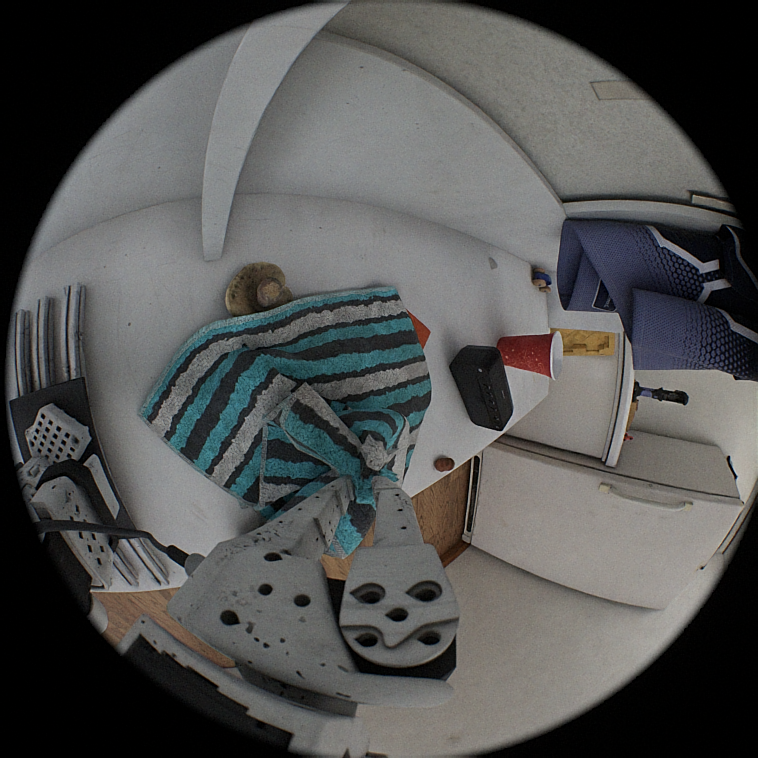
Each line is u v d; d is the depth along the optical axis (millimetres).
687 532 284
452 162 143
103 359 94
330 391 194
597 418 855
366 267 239
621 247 165
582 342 803
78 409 65
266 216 167
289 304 180
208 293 152
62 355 52
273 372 158
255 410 166
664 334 137
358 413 147
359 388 212
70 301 51
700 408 563
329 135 101
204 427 158
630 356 669
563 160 124
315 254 204
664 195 78
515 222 264
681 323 116
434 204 232
